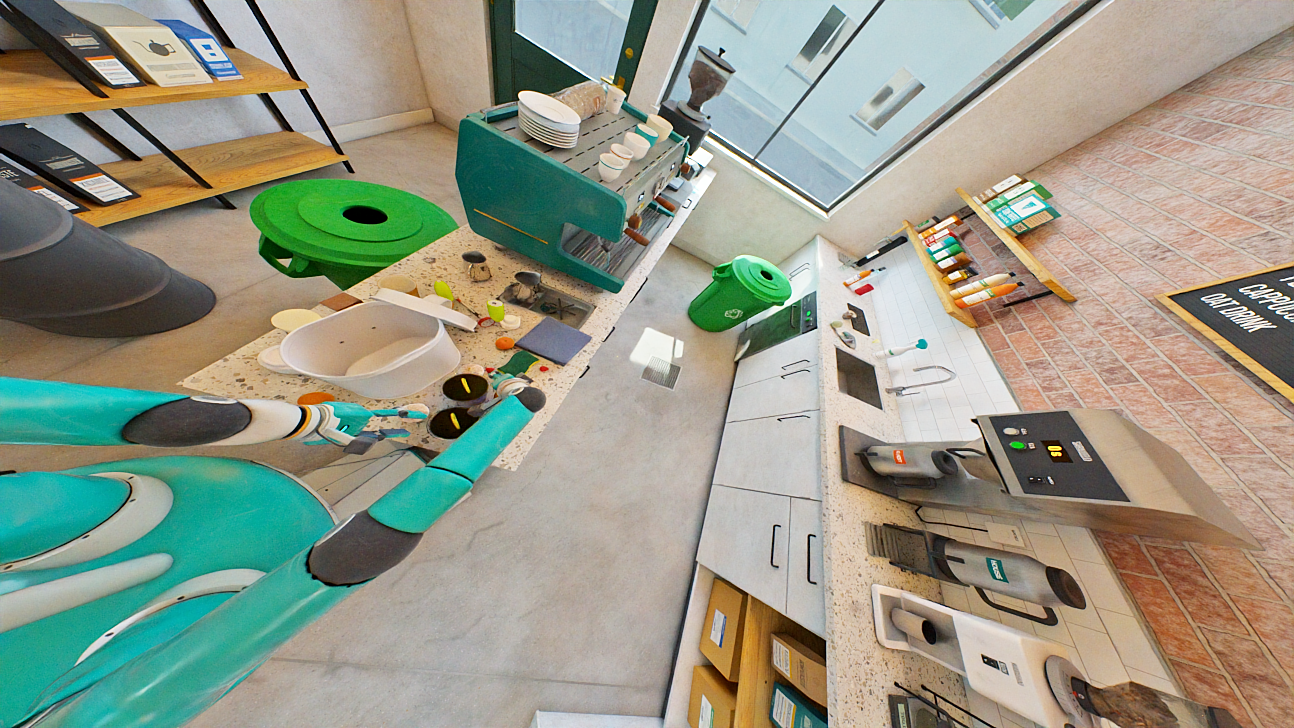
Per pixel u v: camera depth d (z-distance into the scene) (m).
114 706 0.238
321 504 0.540
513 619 1.172
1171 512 0.583
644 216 1.308
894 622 0.890
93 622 0.377
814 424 1.353
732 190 2.353
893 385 1.705
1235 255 0.972
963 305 1.518
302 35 1.523
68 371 1.019
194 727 0.808
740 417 1.893
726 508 1.513
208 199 1.461
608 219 0.725
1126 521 0.711
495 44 1.916
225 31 1.316
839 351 1.695
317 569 0.272
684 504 1.700
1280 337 0.817
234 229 1.443
